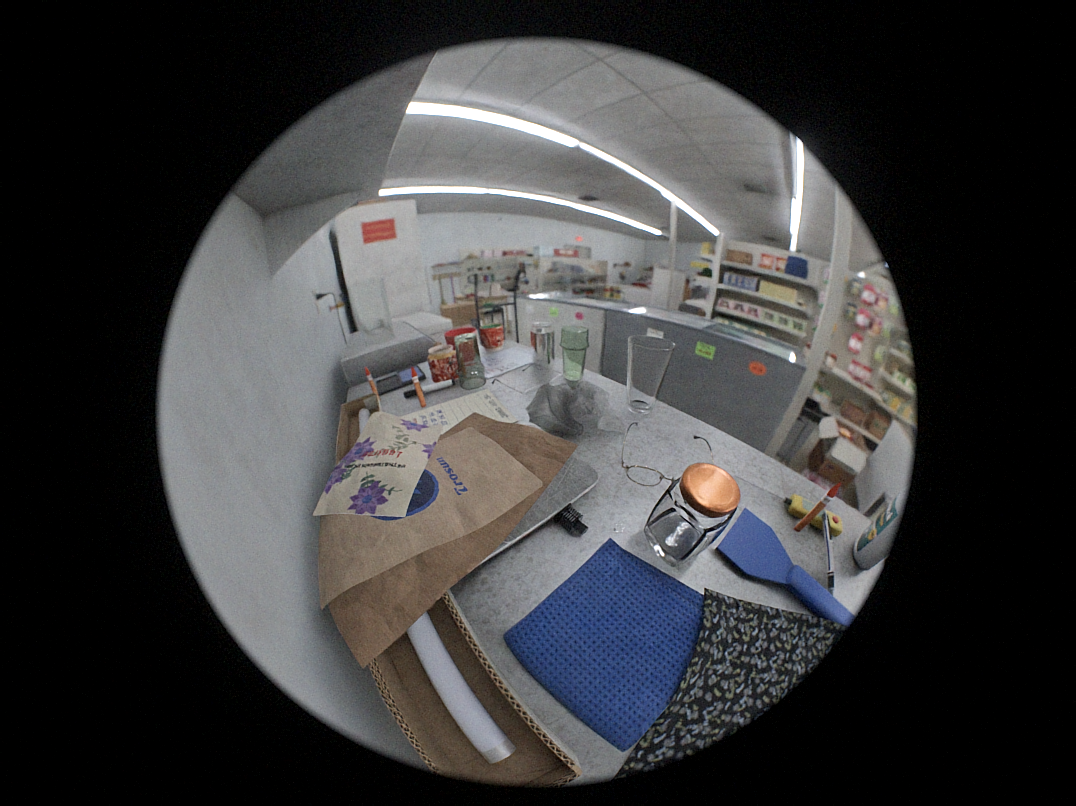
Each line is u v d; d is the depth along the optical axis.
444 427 0.440
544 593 0.201
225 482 0.115
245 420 0.180
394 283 1.766
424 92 0.754
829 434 0.977
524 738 0.079
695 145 1.414
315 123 0.083
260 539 0.135
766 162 1.116
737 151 1.194
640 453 0.366
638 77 0.624
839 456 0.869
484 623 0.174
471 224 5.265
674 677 0.107
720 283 2.436
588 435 0.411
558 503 0.276
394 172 2.084
